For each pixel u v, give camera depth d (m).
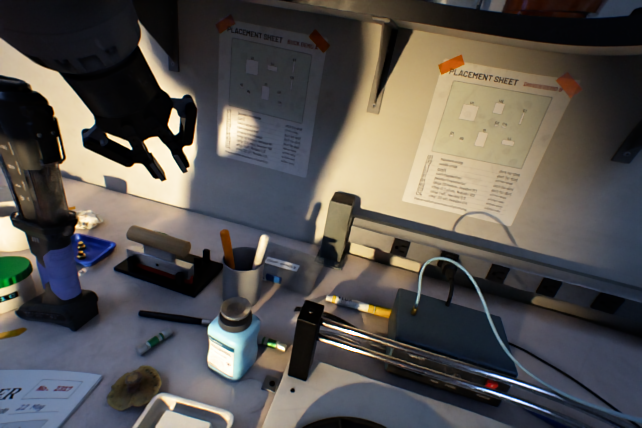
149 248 0.617
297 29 0.639
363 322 0.623
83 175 0.918
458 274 0.770
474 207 0.697
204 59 0.706
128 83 0.334
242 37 0.668
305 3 0.410
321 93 0.677
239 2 0.644
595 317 0.734
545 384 0.416
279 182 0.783
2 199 0.795
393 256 0.791
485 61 0.588
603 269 0.688
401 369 0.517
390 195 0.730
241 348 0.456
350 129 0.692
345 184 0.745
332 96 0.674
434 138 0.659
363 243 0.678
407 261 0.788
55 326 0.522
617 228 0.650
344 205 0.702
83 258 0.651
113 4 0.284
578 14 0.407
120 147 0.424
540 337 0.663
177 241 0.593
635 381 0.619
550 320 0.713
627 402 0.578
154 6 0.632
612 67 0.555
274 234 0.834
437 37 0.591
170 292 0.616
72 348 0.494
